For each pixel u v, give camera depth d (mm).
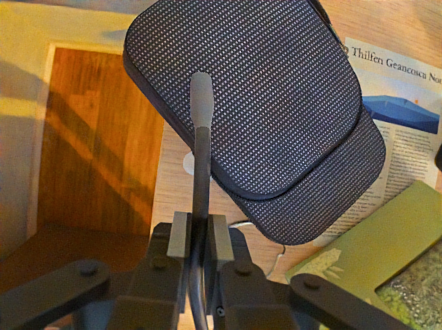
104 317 73
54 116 885
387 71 251
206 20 163
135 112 928
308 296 75
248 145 177
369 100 251
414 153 265
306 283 78
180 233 104
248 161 179
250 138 176
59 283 67
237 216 242
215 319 86
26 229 858
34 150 839
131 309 57
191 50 163
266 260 250
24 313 56
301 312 76
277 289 85
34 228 891
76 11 581
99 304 71
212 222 116
